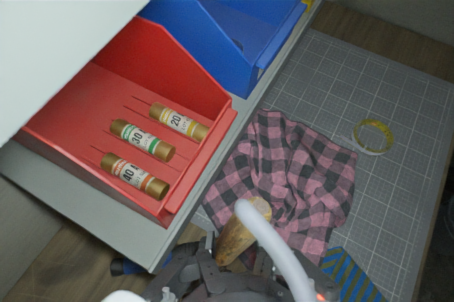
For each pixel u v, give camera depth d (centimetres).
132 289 49.7
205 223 54.5
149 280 50.4
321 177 52.9
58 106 35.7
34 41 6.6
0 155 33.2
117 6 8.3
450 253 128.6
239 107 36.5
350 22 79.0
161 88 35.0
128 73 36.1
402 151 61.7
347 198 53.8
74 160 21.1
